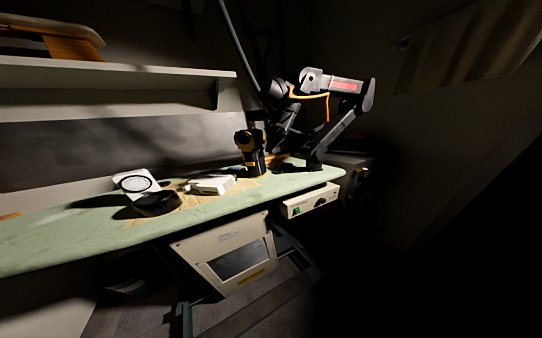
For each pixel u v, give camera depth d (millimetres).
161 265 853
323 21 707
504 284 706
